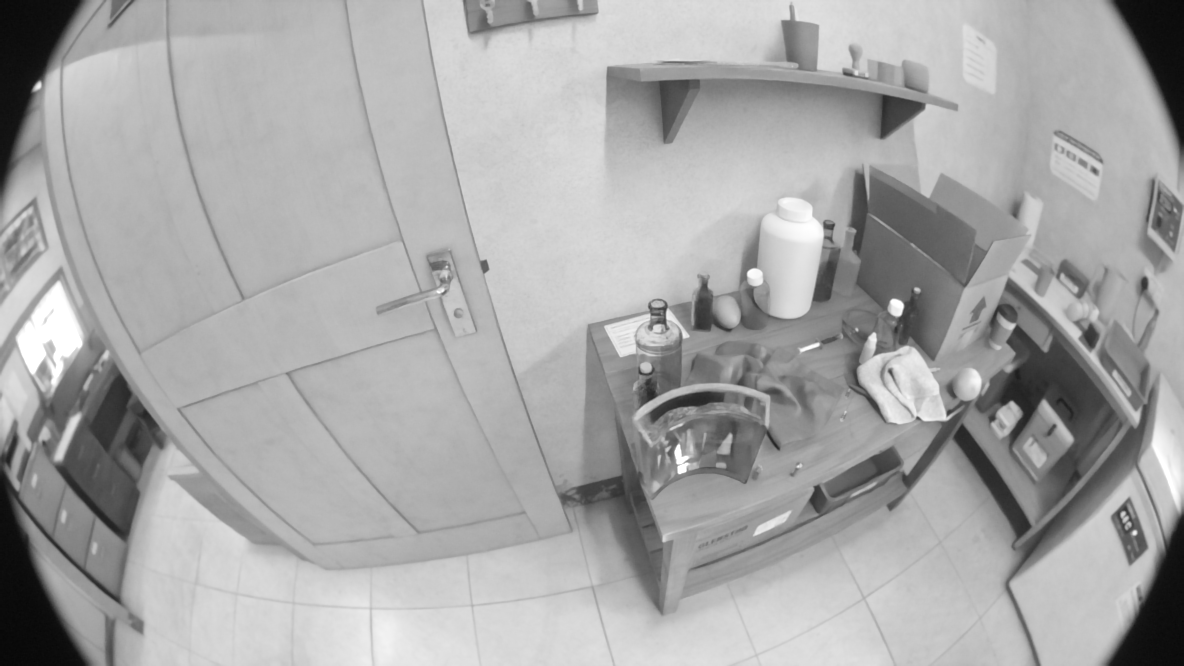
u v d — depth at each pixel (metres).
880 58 0.642
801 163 0.788
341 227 0.559
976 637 0.584
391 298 0.650
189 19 0.224
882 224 0.764
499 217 0.733
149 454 1.536
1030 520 0.705
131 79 0.206
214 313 0.538
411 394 0.788
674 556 0.665
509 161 0.674
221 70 0.322
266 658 0.761
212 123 0.365
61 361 0.788
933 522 1.021
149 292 0.444
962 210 0.701
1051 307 0.683
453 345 0.741
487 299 0.707
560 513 1.190
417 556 1.176
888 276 0.785
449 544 1.164
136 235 0.374
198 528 1.177
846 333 0.782
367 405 0.772
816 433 0.600
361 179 0.528
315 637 0.905
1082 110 0.437
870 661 0.719
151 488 1.304
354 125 0.477
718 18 0.573
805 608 0.944
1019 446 0.897
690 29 0.582
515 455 0.969
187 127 0.341
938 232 0.584
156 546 0.987
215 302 0.523
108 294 0.378
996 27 0.539
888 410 0.588
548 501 1.131
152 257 0.417
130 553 0.851
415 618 1.036
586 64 0.597
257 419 0.702
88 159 0.211
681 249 0.860
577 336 0.936
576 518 1.341
